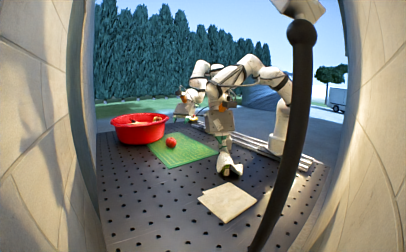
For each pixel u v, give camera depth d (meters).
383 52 0.131
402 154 0.060
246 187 0.493
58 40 0.401
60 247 0.189
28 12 0.137
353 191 0.264
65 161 0.463
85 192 0.688
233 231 0.315
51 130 0.360
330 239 0.248
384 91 0.152
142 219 0.351
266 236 0.134
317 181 0.462
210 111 0.605
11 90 0.141
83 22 1.125
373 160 0.177
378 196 0.099
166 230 0.322
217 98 0.598
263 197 0.431
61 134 0.469
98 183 0.483
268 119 5.723
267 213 0.131
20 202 0.123
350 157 0.538
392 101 0.110
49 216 0.207
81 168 0.836
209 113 0.602
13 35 0.113
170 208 0.402
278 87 0.526
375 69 0.217
